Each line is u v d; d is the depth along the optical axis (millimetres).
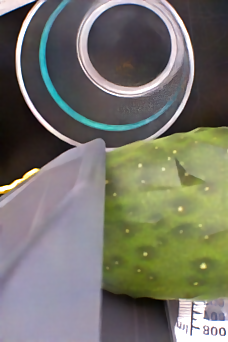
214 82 197
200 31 179
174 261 59
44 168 73
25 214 56
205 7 170
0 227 56
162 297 68
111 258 65
